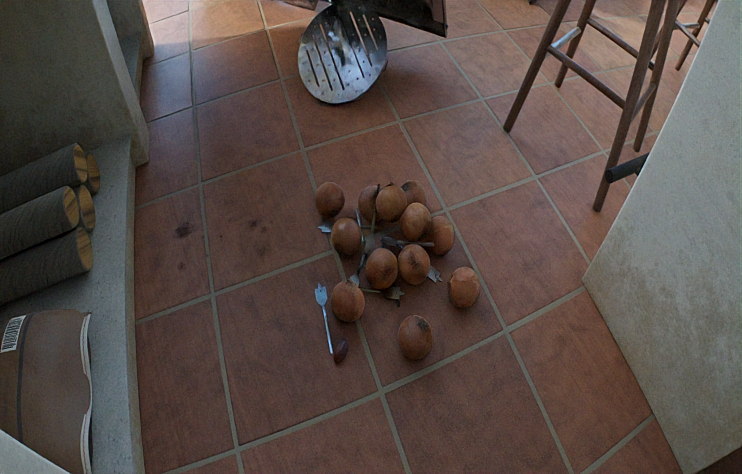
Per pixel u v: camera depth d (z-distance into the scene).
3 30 0.714
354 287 0.866
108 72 0.920
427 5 1.308
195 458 0.731
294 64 1.401
